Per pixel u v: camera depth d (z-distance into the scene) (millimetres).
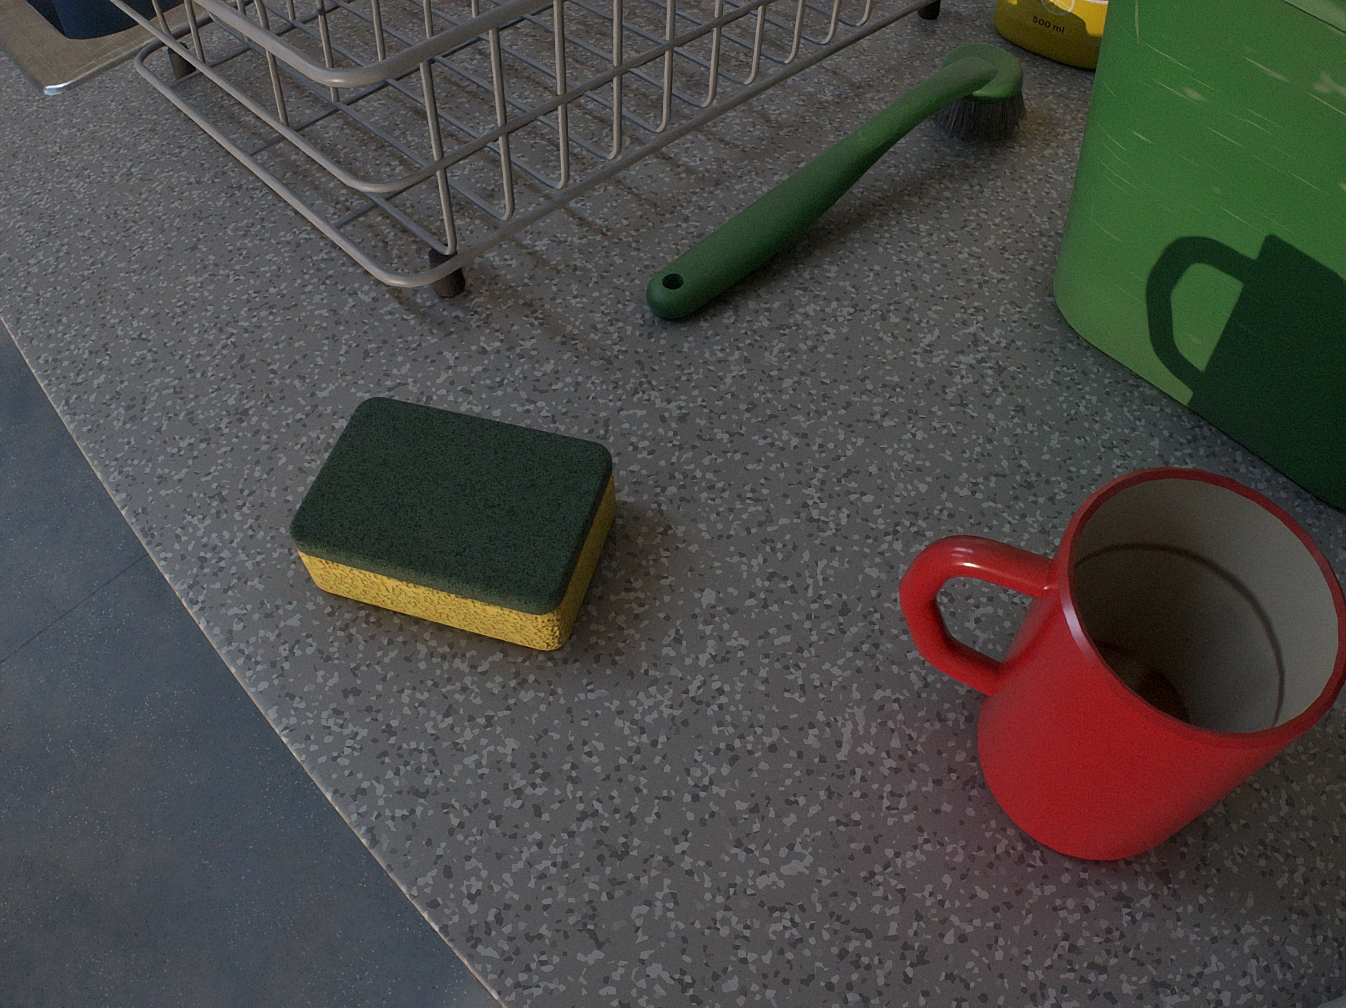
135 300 437
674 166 486
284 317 427
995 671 298
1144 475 254
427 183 481
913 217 463
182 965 1079
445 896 283
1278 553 251
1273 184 301
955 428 387
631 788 304
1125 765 232
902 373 404
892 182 479
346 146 503
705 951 274
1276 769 301
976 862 288
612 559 353
